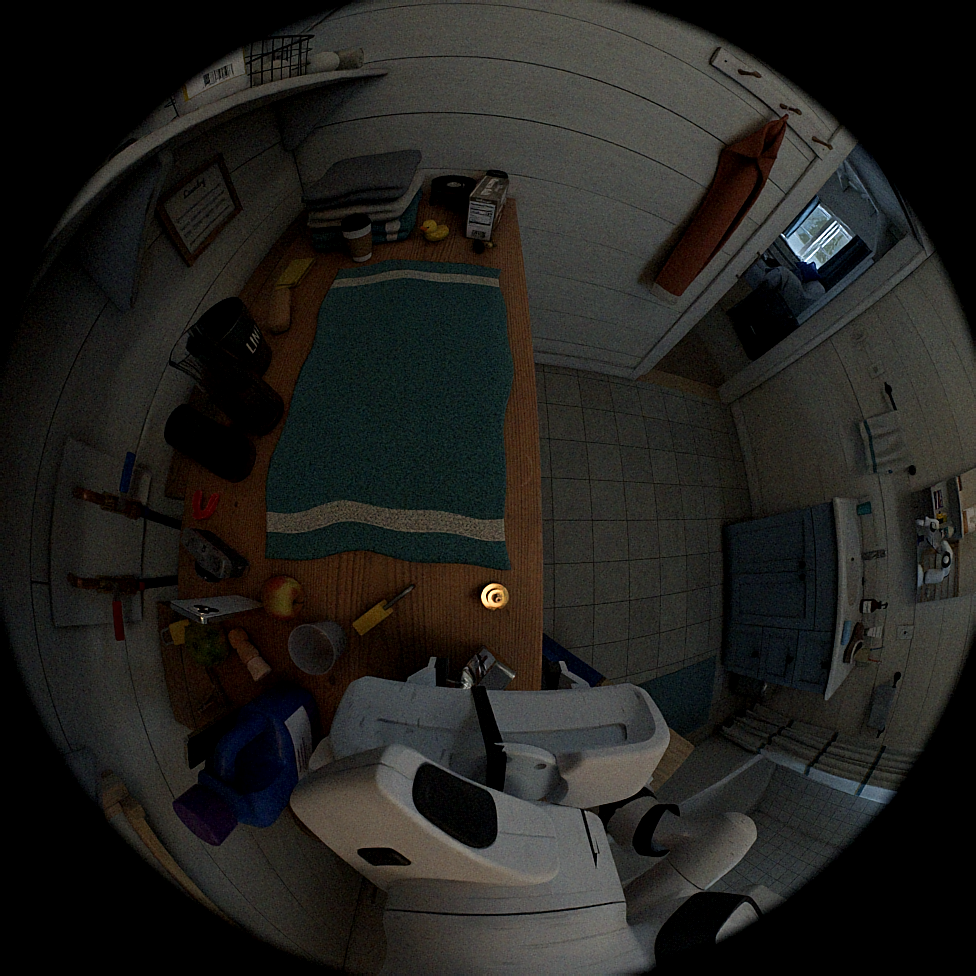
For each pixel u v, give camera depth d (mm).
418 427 424
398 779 51
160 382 299
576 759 100
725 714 1204
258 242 445
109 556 189
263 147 244
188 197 160
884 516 559
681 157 376
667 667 1252
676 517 1455
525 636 379
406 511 395
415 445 417
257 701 233
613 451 1489
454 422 433
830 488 940
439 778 59
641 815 256
